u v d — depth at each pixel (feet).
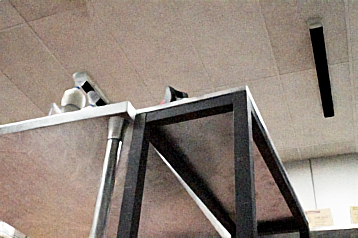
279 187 4.760
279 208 5.467
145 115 3.933
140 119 3.929
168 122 3.873
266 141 4.040
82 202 5.649
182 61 12.153
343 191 14.804
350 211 13.427
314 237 13.836
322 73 11.802
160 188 5.185
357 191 14.630
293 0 10.233
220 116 3.946
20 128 4.357
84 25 11.268
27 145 4.550
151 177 4.970
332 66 11.945
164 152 4.299
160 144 4.182
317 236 13.752
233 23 10.915
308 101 13.271
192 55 11.935
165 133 4.227
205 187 5.087
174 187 5.142
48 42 11.856
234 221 5.887
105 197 3.565
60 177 5.105
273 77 12.454
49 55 12.278
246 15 10.682
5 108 14.515
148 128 3.923
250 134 3.398
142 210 5.745
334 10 10.401
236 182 3.127
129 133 4.248
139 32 11.354
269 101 13.382
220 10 10.603
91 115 4.086
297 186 15.521
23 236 24.670
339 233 13.447
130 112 4.027
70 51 12.094
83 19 11.101
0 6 10.912
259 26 10.945
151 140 4.133
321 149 15.423
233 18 10.784
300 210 5.295
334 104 13.313
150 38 11.506
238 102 3.565
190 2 10.458
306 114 13.809
